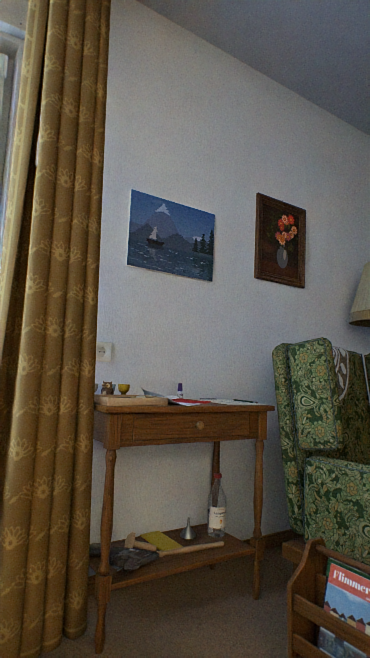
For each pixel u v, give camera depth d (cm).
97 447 169.3
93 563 146.4
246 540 206.7
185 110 204.7
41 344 124.9
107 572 132.0
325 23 200.9
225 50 220.4
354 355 210.3
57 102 133.2
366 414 203.5
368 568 117.8
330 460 155.6
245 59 226.0
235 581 179.1
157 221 189.3
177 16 200.7
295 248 241.3
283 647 136.6
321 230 255.8
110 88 183.0
